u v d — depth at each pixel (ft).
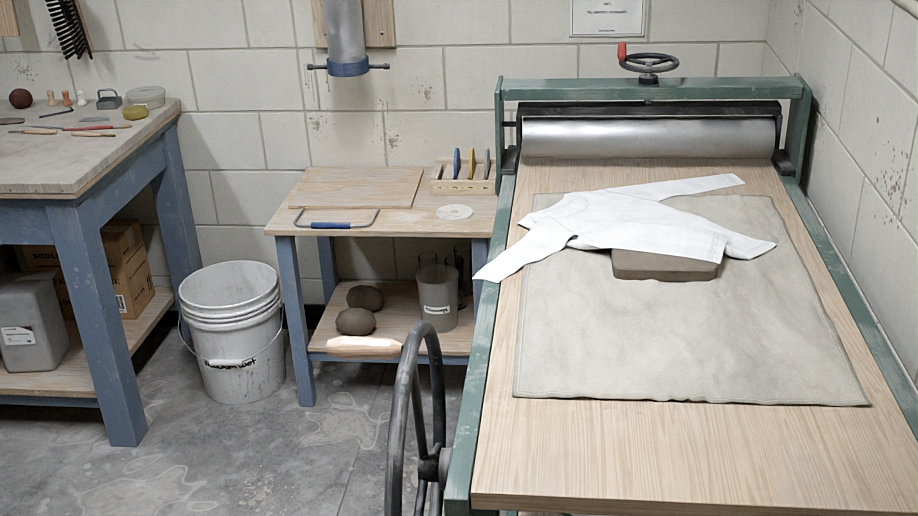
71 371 8.882
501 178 7.132
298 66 9.144
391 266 10.075
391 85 9.113
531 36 8.725
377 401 9.243
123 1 9.034
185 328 10.351
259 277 9.575
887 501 3.730
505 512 7.746
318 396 9.365
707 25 8.487
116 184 8.365
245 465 8.442
